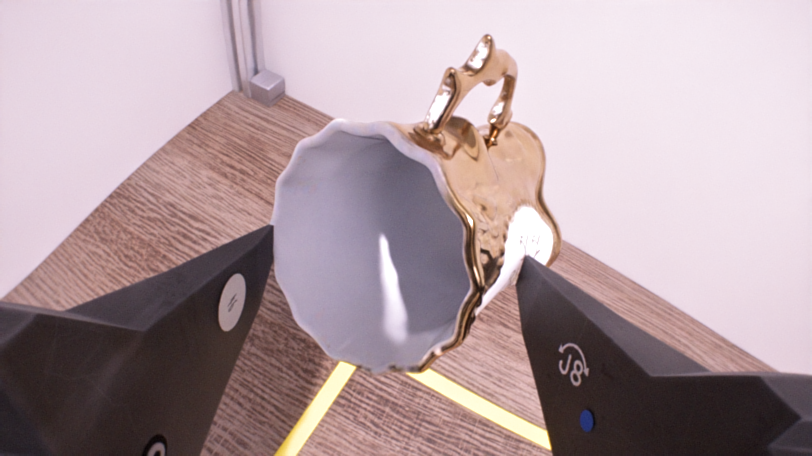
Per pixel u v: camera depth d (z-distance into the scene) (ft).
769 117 0.929
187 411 0.224
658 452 0.178
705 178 1.191
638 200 1.417
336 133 0.303
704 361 1.528
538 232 0.404
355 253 0.432
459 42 1.354
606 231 1.605
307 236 0.383
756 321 1.436
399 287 0.444
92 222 1.457
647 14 0.954
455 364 1.403
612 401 0.225
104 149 1.407
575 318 0.276
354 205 0.431
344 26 1.536
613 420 0.221
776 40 0.805
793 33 0.780
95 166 1.400
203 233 1.525
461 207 0.255
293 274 0.371
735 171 1.103
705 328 1.625
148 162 1.664
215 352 0.258
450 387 1.355
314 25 1.601
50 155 1.174
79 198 1.387
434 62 1.466
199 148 1.747
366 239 0.451
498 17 1.215
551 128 1.415
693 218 1.323
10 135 1.014
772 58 0.833
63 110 1.144
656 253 1.533
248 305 0.306
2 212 1.092
